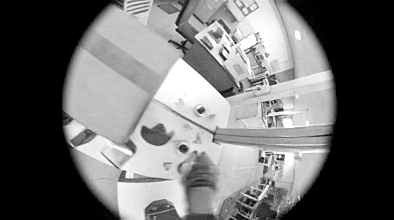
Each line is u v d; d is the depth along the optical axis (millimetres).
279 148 219
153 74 153
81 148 122
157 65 161
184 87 431
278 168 4069
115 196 440
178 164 338
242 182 2164
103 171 463
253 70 3228
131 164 222
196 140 426
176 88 401
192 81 474
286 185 2962
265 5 1160
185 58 829
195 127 436
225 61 746
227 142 416
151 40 155
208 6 1551
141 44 139
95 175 391
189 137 403
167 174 296
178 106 394
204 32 680
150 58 152
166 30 1237
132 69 126
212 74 922
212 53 677
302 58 1300
